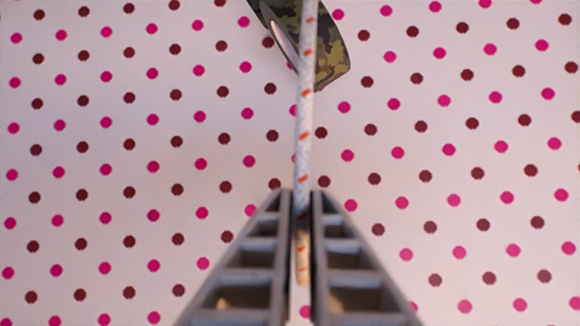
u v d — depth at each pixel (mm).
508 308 351
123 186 385
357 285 87
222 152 383
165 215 379
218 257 372
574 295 349
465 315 353
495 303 352
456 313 353
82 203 386
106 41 404
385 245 364
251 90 389
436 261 359
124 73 399
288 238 102
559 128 367
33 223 386
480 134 370
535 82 373
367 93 381
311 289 96
